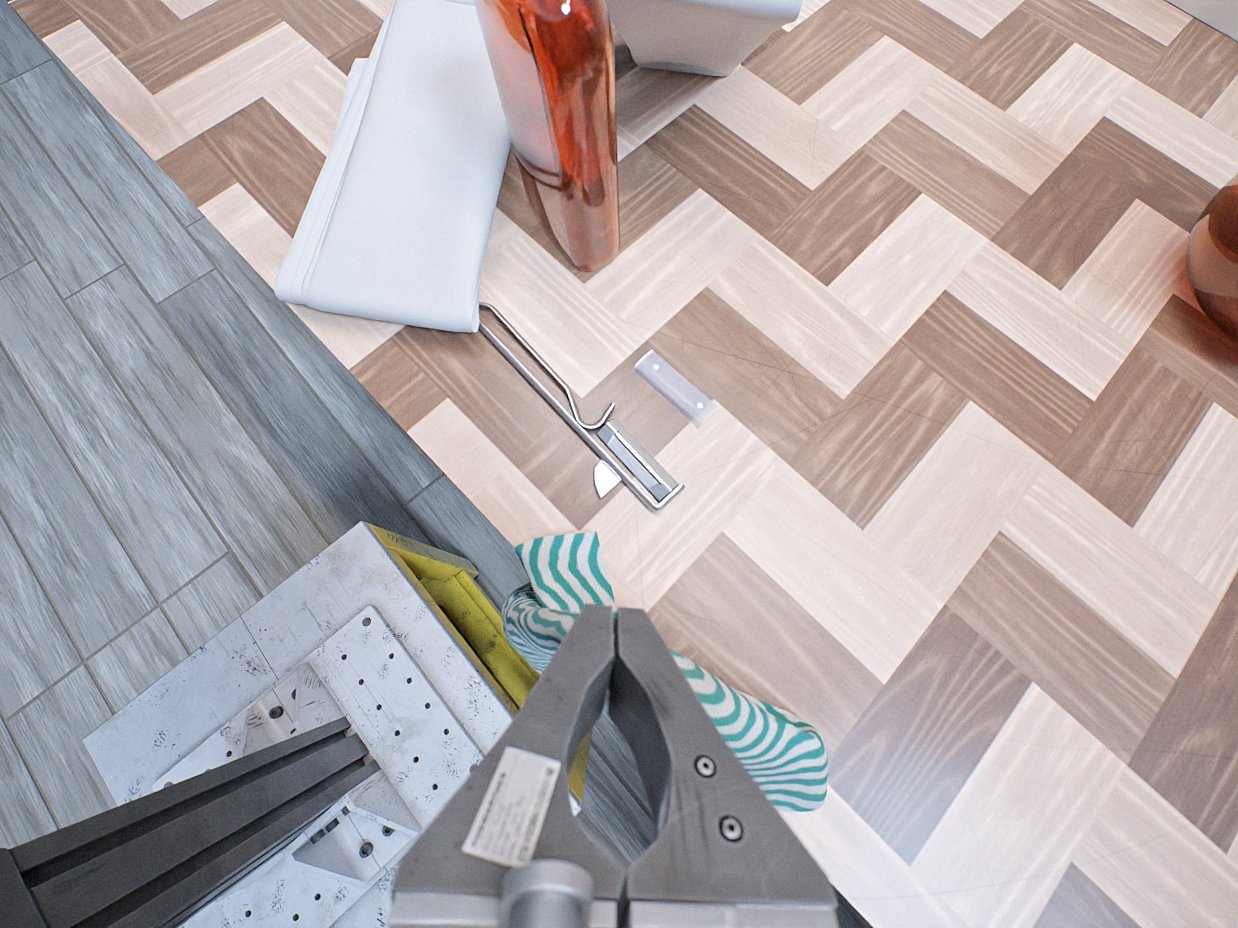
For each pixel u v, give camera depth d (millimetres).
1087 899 265
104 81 416
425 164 337
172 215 1236
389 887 460
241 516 1024
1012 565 317
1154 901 266
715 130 417
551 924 84
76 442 1060
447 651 521
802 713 289
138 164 1280
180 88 416
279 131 405
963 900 264
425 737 488
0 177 1257
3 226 1214
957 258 386
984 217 398
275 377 1116
